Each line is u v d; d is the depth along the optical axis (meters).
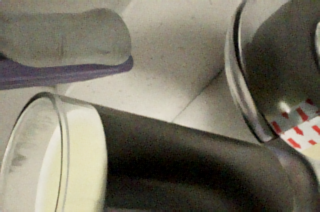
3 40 0.107
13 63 0.109
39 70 0.113
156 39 0.310
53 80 0.117
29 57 0.110
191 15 0.298
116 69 0.127
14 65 0.109
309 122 0.193
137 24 0.299
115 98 0.348
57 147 0.258
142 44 0.312
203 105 0.350
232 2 0.294
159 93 0.349
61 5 0.298
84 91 0.339
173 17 0.298
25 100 0.358
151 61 0.324
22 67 0.110
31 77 0.112
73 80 0.128
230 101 0.328
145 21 0.298
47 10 0.300
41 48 0.112
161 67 0.329
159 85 0.343
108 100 0.348
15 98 0.355
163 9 0.293
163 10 0.293
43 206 0.259
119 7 0.297
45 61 0.113
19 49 0.109
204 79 0.343
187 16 0.299
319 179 0.263
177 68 0.332
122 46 0.126
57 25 0.117
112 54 0.124
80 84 0.333
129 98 0.349
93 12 0.124
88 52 0.120
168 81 0.340
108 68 0.125
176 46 0.316
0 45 0.106
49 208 0.254
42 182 0.263
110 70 0.127
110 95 0.345
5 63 0.108
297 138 0.200
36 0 0.293
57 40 0.115
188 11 0.296
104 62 0.124
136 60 0.322
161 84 0.342
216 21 0.304
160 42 0.312
